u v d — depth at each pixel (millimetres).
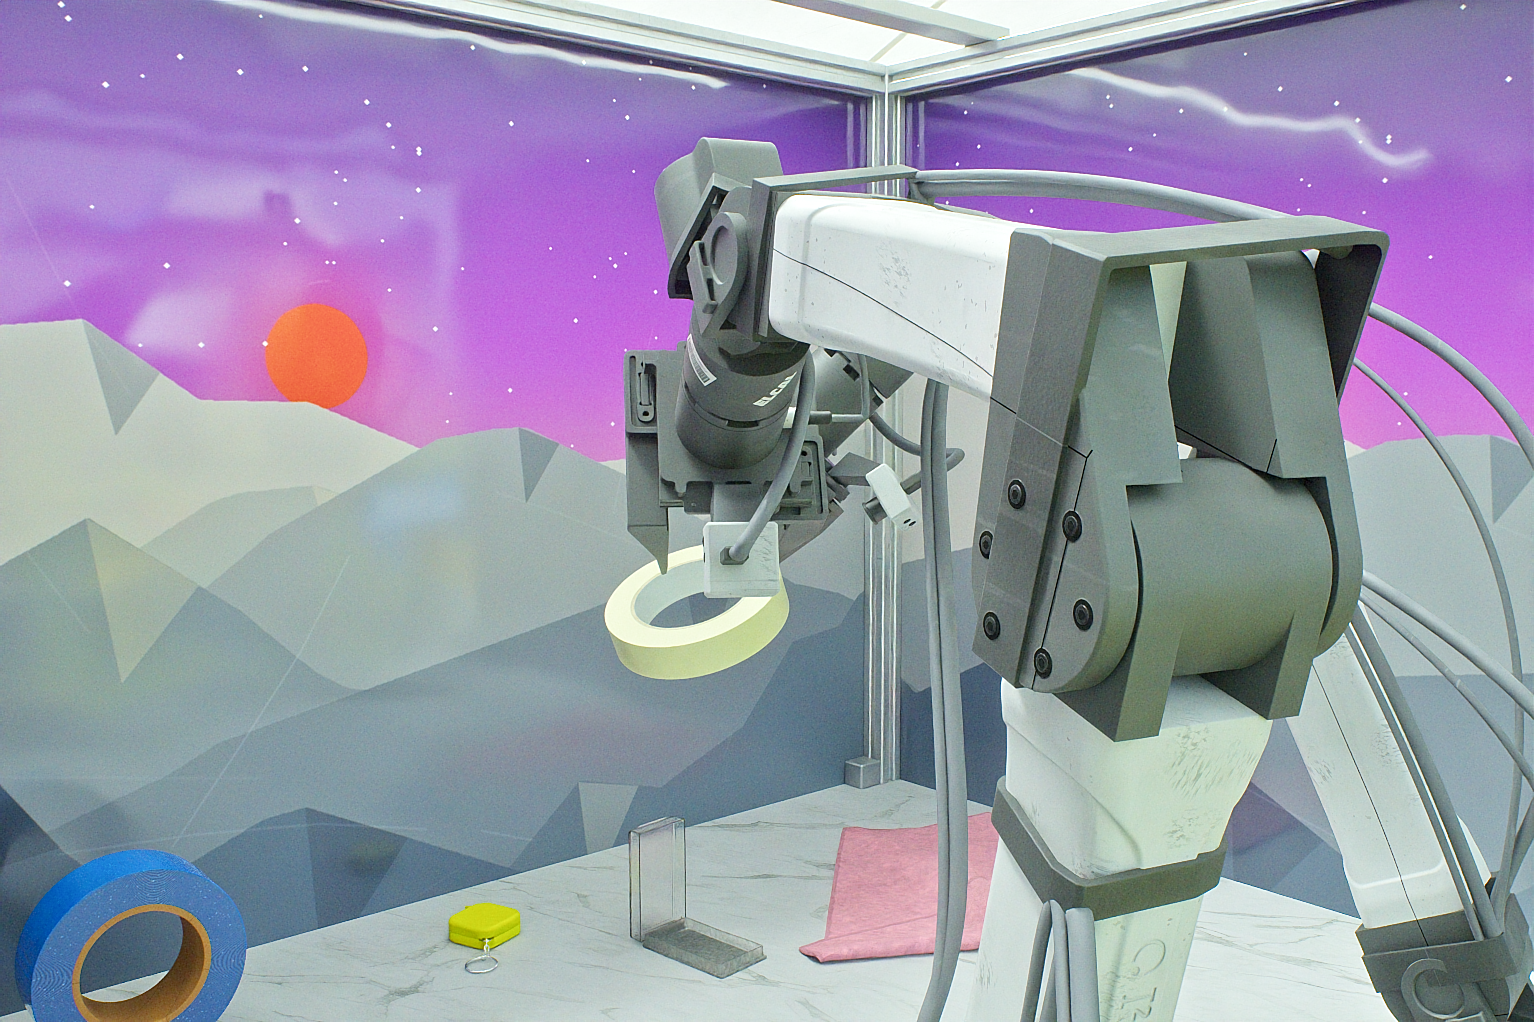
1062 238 355
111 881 872
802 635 1450
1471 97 1022
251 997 995
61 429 961
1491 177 1016
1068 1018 369
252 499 1054
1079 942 375
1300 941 1090
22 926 970
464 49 1140
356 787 1129
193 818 1043
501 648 1209
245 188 1031
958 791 482
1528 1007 731
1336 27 1095
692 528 1341
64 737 978
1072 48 1250
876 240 484
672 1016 964
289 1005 982
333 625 1105
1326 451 382
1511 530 1023
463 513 1174
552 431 1226
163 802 1028
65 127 947
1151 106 1226
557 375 1225
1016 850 410
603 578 1276
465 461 1171
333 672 1108
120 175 973
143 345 992
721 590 666
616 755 1302
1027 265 368
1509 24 999
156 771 1022
